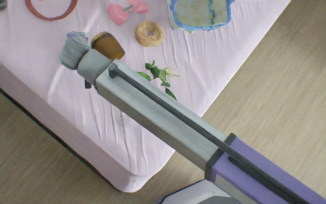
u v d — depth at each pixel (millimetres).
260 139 2366
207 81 1758
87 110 1645
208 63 1774
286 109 2429
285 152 2379
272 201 1173
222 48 1799
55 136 1963
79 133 1653
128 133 1658
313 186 2374
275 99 2427
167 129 1260
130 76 1321
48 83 1634
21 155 2118
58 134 1872
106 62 1345
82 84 1659
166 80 1704
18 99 1841
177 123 1266
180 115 1234
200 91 1744
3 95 2155
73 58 1365
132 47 1725
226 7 1723
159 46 1748
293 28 2535
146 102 1290
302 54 2514
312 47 2536
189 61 1758
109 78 1320
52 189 2115
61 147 2162
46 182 2116
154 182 2216
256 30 1845
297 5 2570
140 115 1291
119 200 2166
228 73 1788
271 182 1164
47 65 1649
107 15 1733
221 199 2000
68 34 1544
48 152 2145
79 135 1671
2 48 1629
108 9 1732
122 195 2174
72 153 2004
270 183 1167
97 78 1320
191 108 1724
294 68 2486
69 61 1365
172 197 2014
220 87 1773
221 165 1212
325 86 2504
